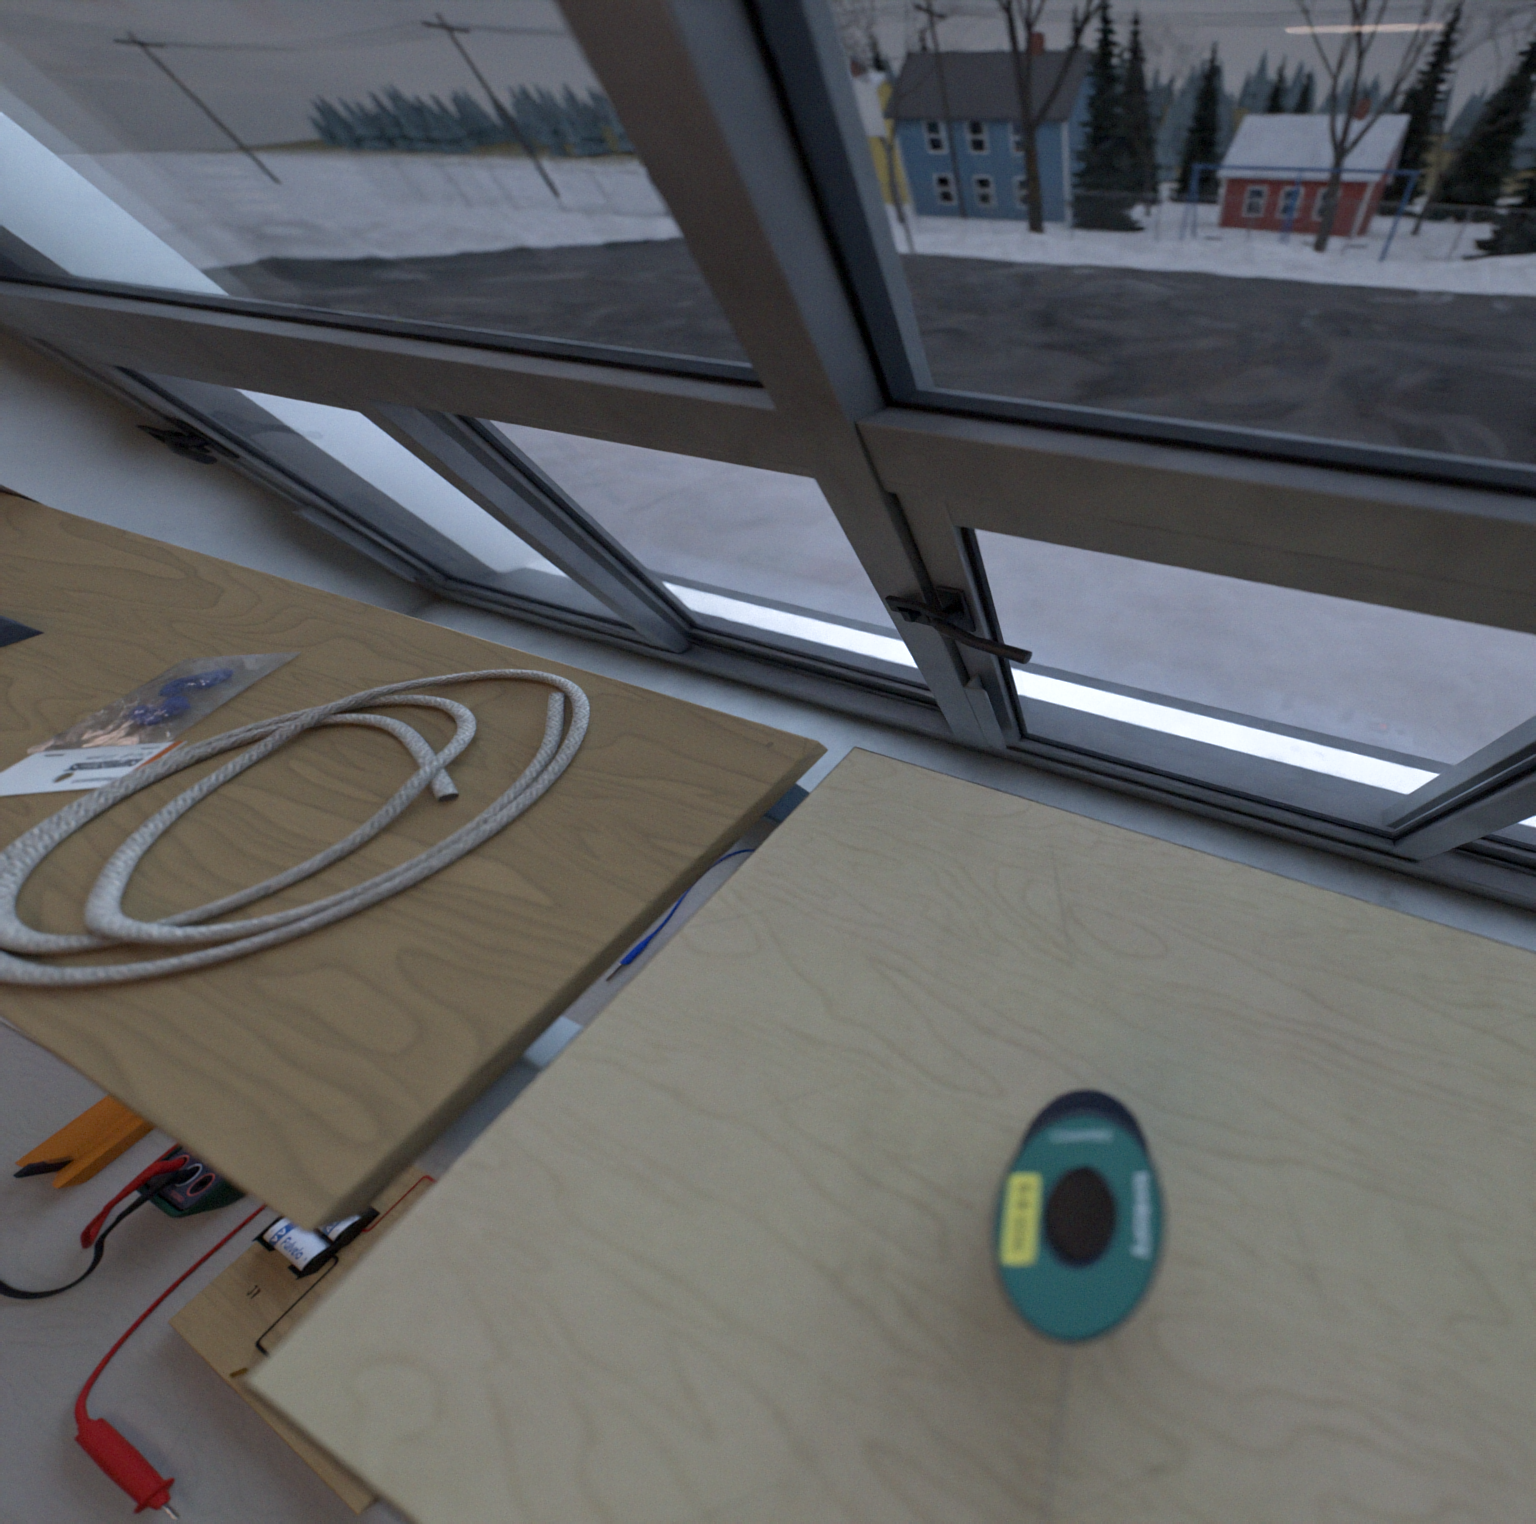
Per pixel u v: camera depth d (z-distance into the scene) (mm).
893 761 339
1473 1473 156
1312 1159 205
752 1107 212
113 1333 373
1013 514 298
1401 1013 242
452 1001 236
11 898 260
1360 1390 166
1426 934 268
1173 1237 189
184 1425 347
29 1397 353
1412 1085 223
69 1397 353
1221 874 289
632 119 186
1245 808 571
